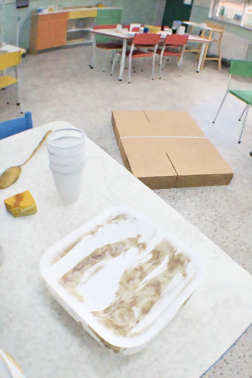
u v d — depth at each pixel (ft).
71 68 10.395
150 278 1.374
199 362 1.218
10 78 6.206
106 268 1.375
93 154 2.322
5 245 1.525
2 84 5.841
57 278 1.201
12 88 8.372
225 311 1.454
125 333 1.079
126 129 6.188
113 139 6.421
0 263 1.396
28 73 9.726
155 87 9.543
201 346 1.286
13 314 1.229
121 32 8.892
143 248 1.492
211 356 1.248
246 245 4.645
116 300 1.256
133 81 9.744
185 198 5.278
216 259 1.716
